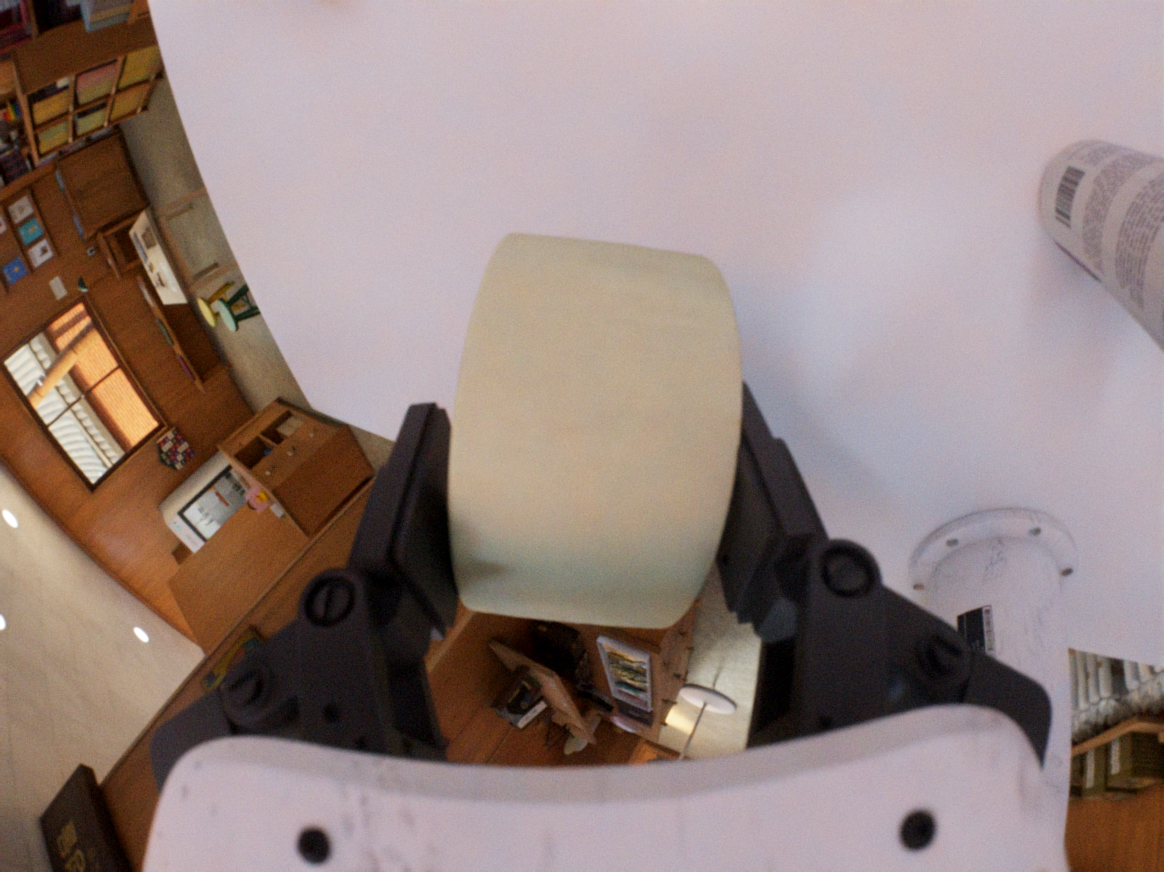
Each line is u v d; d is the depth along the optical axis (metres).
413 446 0.079
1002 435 0.167
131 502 3.533
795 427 0.242
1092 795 0.503
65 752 0.966
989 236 0.124
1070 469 0.147
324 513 2.993
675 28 0.139
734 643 2.198
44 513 2.568
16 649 1.116
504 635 1.514
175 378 3.822
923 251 0.147
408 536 0.067
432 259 0.307
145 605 3.697
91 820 0.616
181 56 0.277
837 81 0.123
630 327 0.077
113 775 0.821
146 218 1.621
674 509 0.075
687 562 0.079
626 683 1.755
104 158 2.264
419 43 0.192
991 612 0.162
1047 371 0.135
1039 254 0.113
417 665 0.072
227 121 0.315
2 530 1.641
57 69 0.778
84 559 2.900
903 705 0.050
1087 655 0.819
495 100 0.201
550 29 0.162
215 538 3.235
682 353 0.076
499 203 0.248
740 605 0.077
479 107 0.208
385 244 0.322
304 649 0.053
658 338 0.077
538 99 0.191
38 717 0.954
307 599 0.060
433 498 0.080
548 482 0.074
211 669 1.185
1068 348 0.123
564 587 0.084
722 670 2.508
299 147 0.294
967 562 0.196
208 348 4.105
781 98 0.140
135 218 2.719
